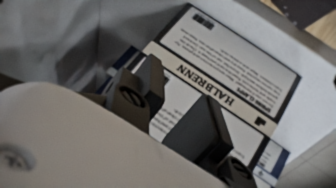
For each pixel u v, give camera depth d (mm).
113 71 673
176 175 69
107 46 764
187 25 522
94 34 738
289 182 2486
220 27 532
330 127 560
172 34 509
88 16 665
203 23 530
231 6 505
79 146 57
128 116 96
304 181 2373
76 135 59
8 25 468
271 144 665
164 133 434
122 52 748
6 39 482
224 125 135
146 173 62
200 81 481
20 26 494
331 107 529
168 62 485
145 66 141
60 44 634
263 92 492
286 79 511
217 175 117
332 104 524
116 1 640
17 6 461
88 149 58
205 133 131
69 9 588
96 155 57
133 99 109
